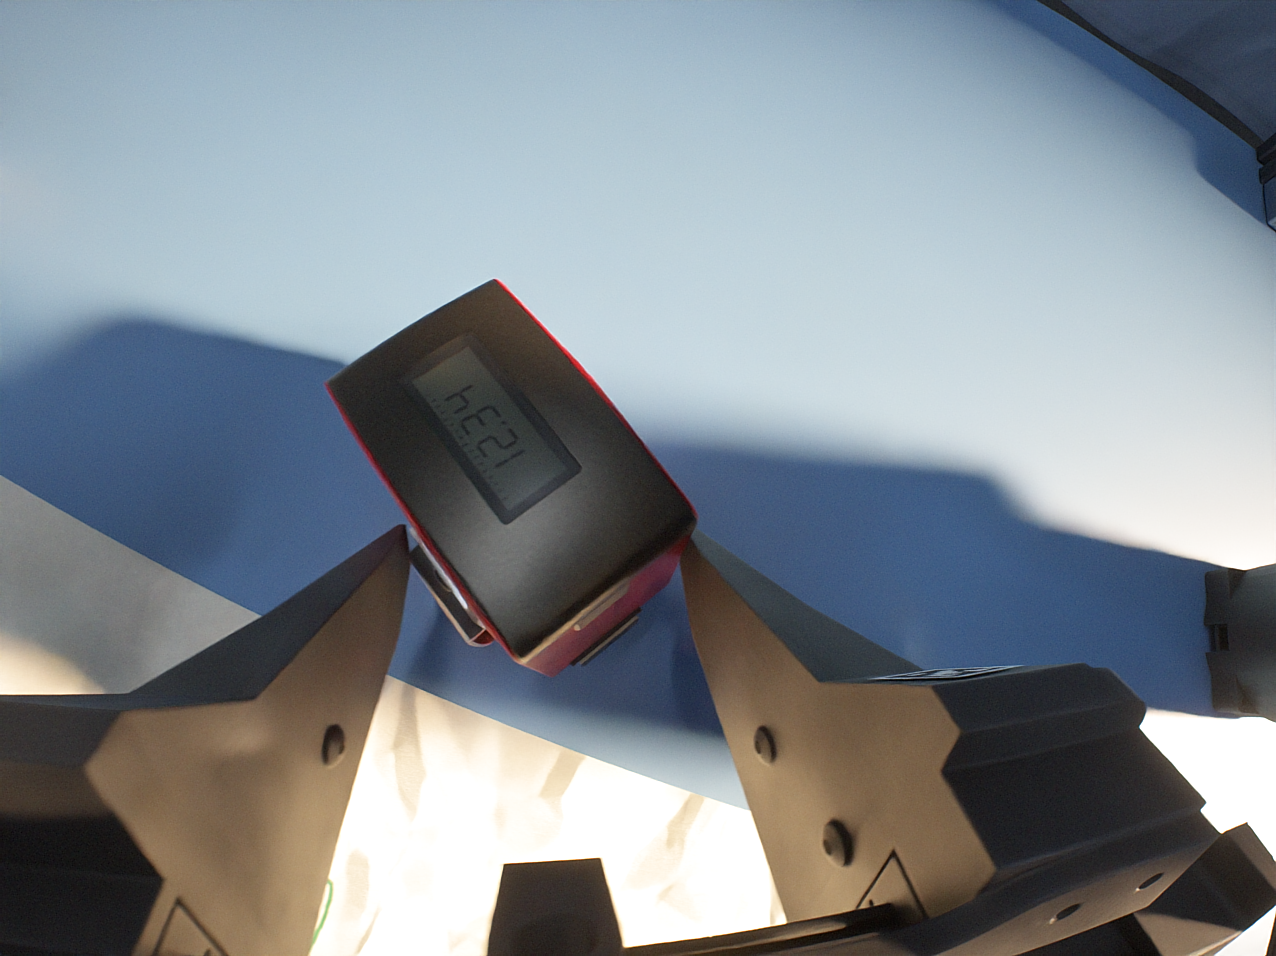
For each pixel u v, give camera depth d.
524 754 0.149
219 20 0.211
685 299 0.198
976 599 0.181
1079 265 0.236
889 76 0.254
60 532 0.145
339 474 0.164
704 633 0.113
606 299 0.194
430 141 0.204
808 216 0.218
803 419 0.191
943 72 0.263
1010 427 0.203
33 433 0.151
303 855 0.072
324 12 0.219
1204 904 0.057
